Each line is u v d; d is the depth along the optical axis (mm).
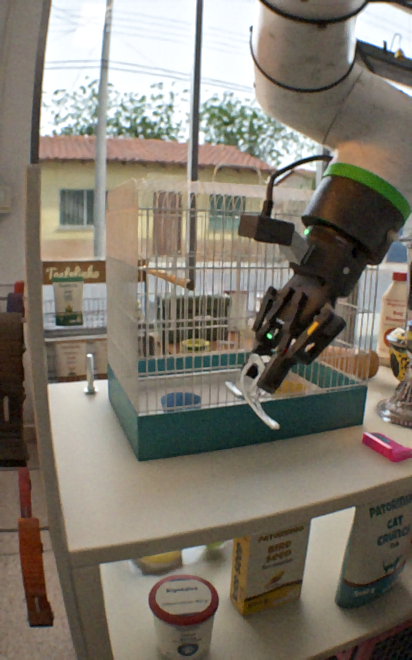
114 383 675
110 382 714
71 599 382
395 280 926
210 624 532
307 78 376
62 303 1792
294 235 444
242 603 625
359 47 427
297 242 448
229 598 668
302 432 622
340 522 873
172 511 443
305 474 520
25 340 2046
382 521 610
